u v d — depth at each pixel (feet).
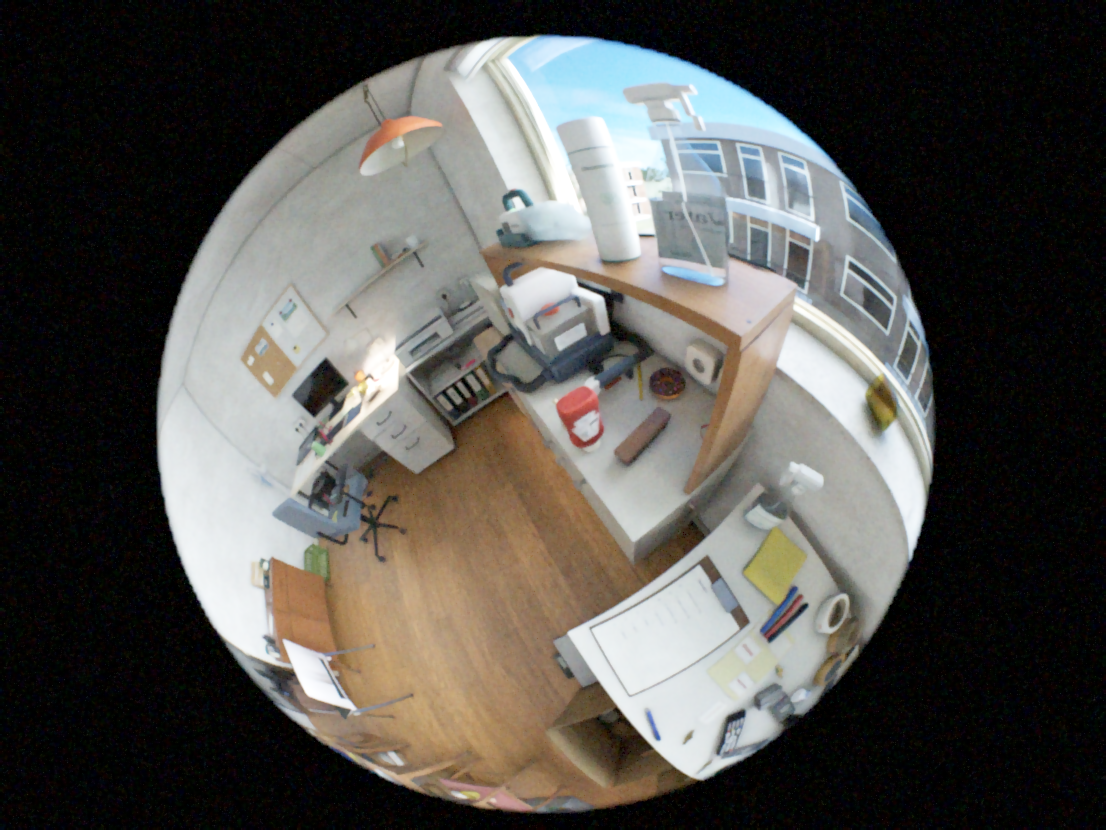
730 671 0.775
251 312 2.618
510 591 3.913
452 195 4.004
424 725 1.959
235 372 2.949
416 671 3.022
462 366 6.148
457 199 4.120
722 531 1.501
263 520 4.019
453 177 3.275
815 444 0.963
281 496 5.416
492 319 4.319
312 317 4.020
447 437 6.151
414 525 5.402
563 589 3.697
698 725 0.520
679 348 1.964
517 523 4.715
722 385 0.732
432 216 4.179
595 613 3.279
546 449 5.527
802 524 1.235
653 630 1.252
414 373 5.586
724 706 0.556
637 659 1.143
